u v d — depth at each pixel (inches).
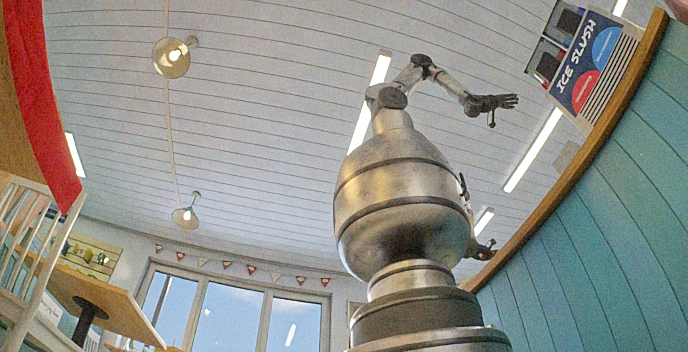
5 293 18.38
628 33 21.90
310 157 99.34
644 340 15.29
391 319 21.38
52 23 60.63
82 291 38.19
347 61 78.09
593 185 26.36
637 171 20.46
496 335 18.36
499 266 39.85
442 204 28.15
